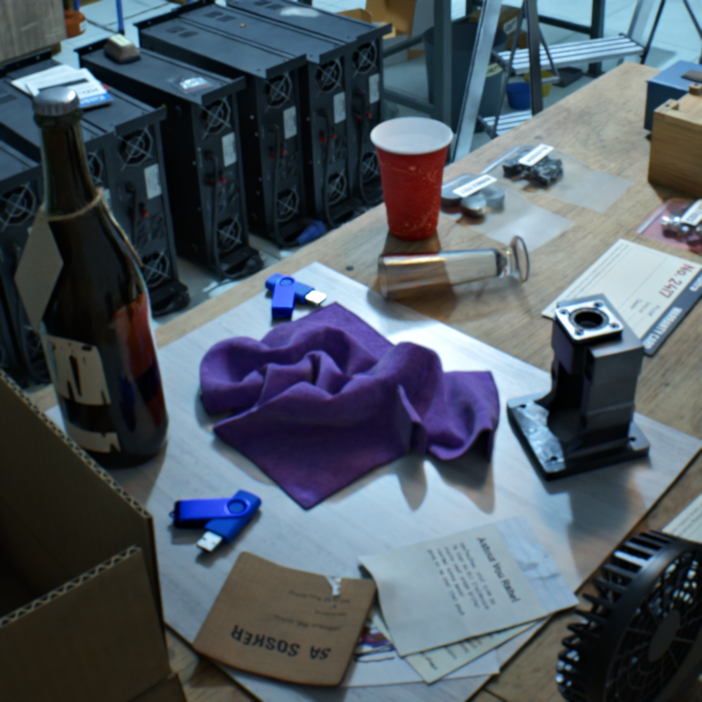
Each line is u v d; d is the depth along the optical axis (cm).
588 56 256.8
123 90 243.5
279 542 63.3
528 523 64.7
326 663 52.7
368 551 62.6
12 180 187.3
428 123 102.9
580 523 64.5
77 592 34.9
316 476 69.4
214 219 234.0
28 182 194.9
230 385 75.5
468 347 84.2
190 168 234.7
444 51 284.8
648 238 100.4
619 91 135.4
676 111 108.3
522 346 84.6
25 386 199.9
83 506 43.7
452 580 59.7
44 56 249.6
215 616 55.6
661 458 70.2
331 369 74.7
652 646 44.3
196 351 83.6
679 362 81.4
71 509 45.0
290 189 259.1
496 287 93.2
